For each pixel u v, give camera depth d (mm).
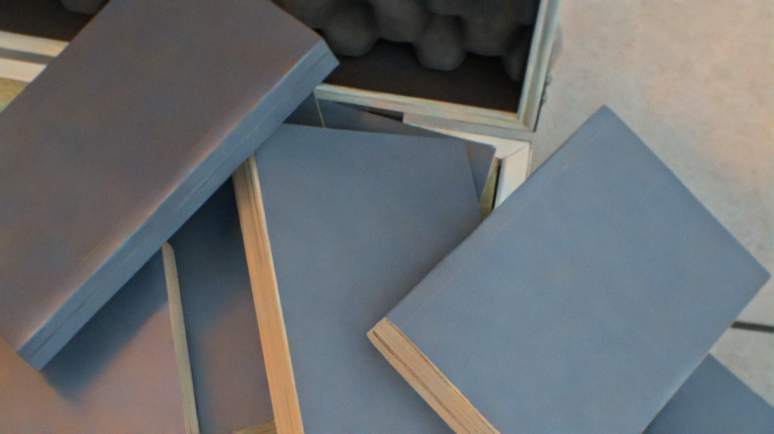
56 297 730
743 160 959
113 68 783
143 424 749
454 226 791
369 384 737
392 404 738
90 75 787
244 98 740
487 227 773
